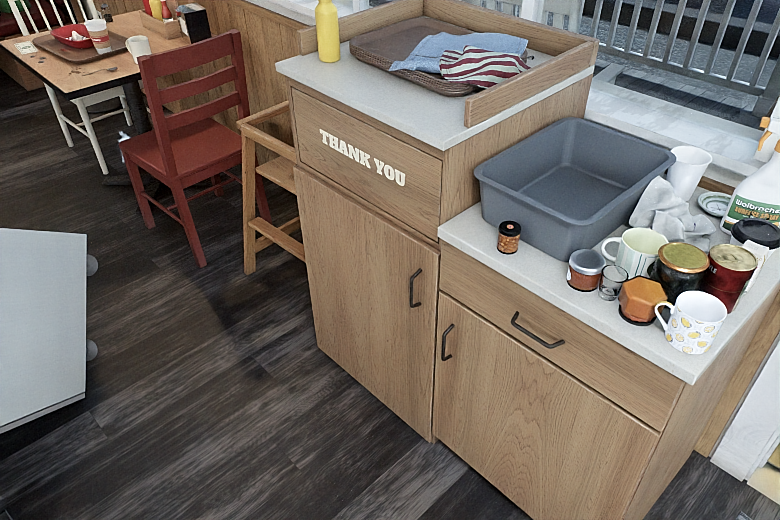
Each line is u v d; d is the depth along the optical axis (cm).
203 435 202.6
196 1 302.1
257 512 181.7
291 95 165.1
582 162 155.7
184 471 192.5
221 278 264.3
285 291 257.3
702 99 396.8
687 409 130.8
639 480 130.8
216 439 201.3
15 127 375.1
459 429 177.8
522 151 143.6
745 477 188.5
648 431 121.3
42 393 190.9
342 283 190.2
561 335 126.9
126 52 267.5
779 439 181.9
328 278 195.9
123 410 210.9
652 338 111.6
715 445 191.1
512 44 155.6
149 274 266.8
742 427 178.7
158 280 263.7
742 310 117.0
